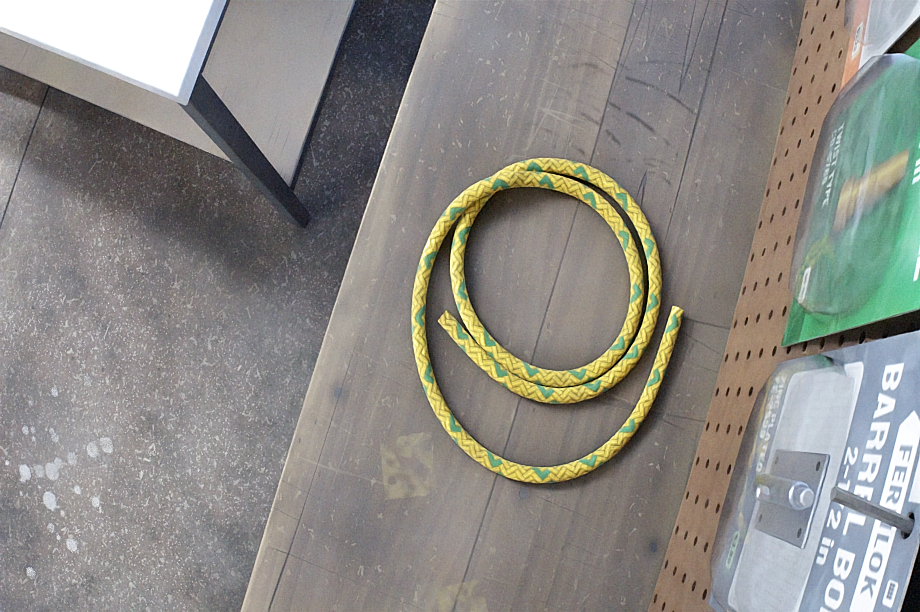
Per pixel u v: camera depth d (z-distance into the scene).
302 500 0.657
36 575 1.526
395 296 0.673
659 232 0.676
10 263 1.589
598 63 0.691
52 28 0.812
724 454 0.562
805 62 0.627
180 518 1.538
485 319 0.670
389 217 0.679
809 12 0.646
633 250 0.663
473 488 0.657
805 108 0.596
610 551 0.652
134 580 1.526
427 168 0.683
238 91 1.384
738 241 0.675
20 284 1.584
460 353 0.668
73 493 1.543
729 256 0.674
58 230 1.595
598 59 0.691
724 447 0.567
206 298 1.579
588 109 0.687
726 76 0.689
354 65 1.622
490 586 0.650
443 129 0.686
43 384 1.564
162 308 1.578
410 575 0.651
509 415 0.663
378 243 0.677
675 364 0.666
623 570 0.650
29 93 1.624
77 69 1.391
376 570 0.651
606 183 0.669
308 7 1.398
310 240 1.589
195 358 1.568
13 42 1.399
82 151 1.610
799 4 0.696
